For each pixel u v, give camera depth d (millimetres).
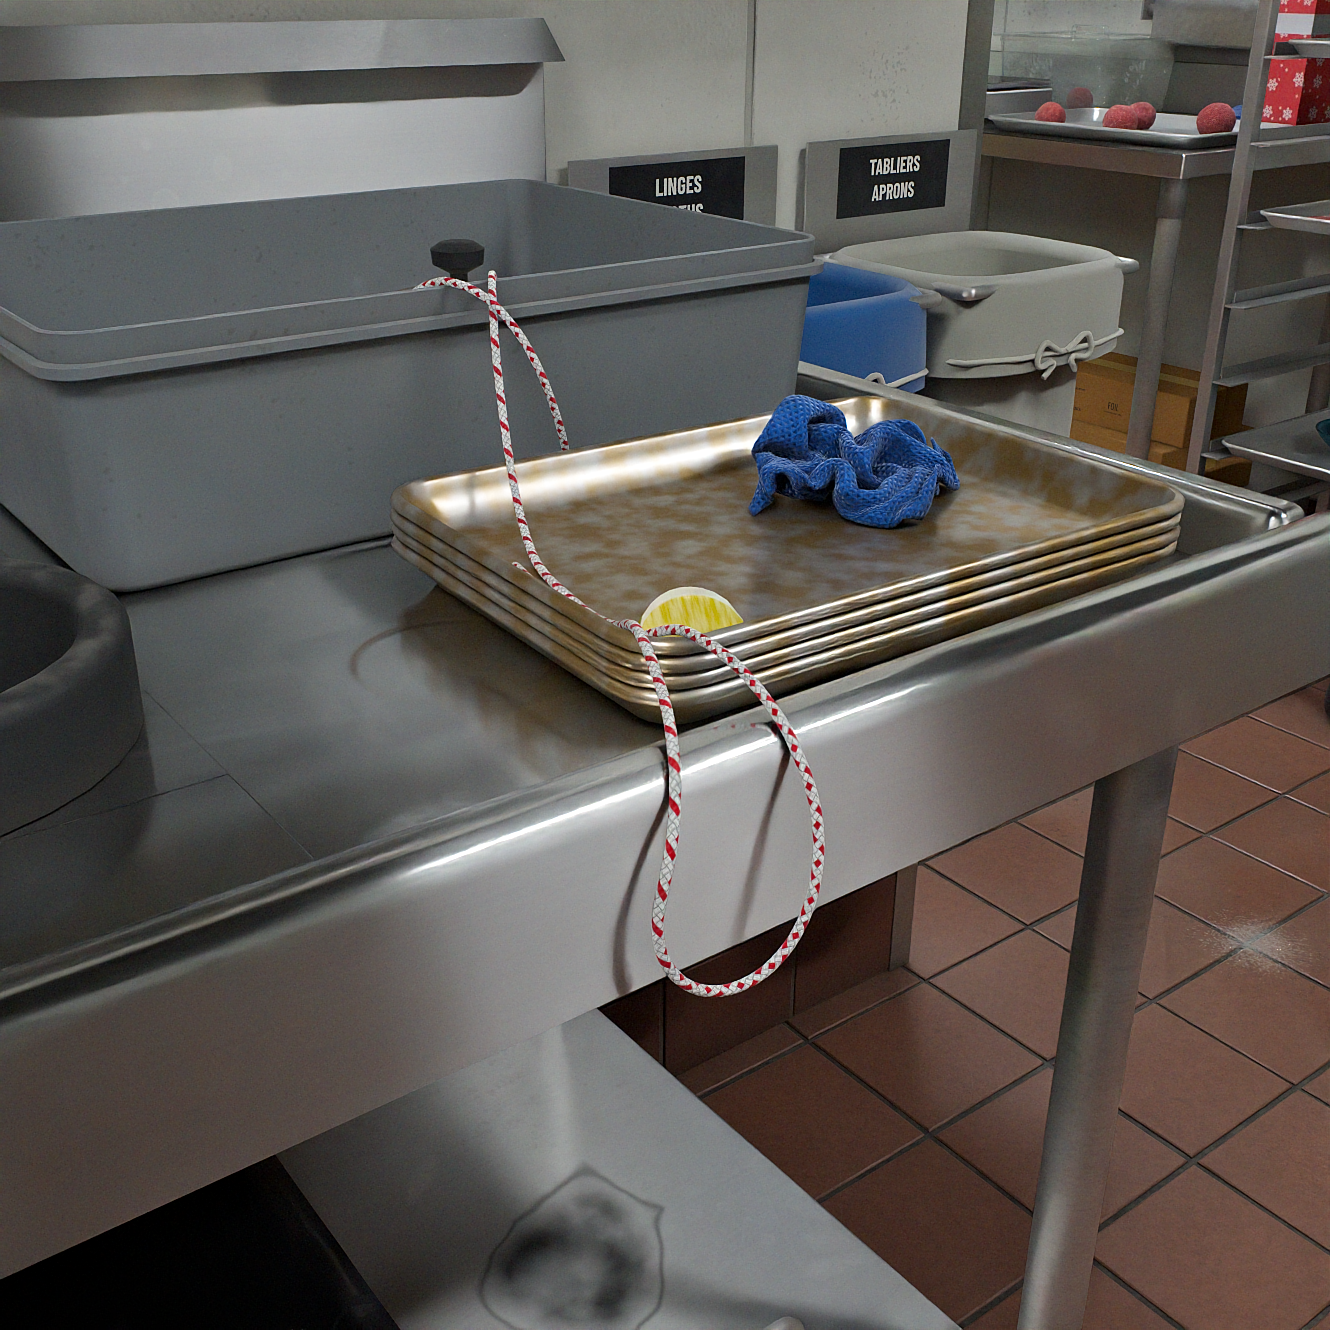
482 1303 1035
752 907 547
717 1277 1057
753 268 882
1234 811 2328
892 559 717
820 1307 1033
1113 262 1398
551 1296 1041
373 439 773
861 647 624
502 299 787
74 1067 399
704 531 751
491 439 817
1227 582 675
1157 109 3261
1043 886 2135
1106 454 831
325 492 768
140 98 1018
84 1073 402
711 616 632
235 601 723
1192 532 785
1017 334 1331
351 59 1072
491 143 1187
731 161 1353
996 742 606
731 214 1373
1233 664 700
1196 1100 1733
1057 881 2147
